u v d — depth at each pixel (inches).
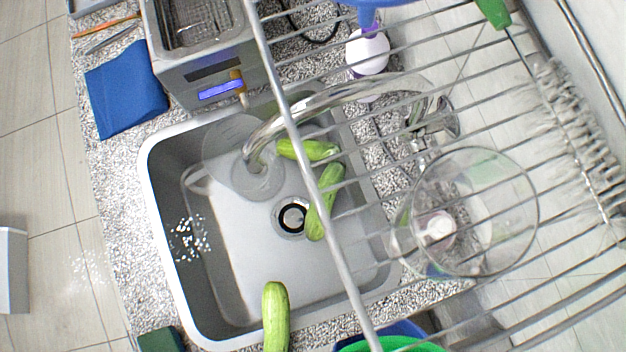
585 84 13.88
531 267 22.48
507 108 19.83
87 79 35.01
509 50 17.98
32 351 57.17
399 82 18.57
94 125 34.00
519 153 20.06
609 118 13.18
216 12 32.90
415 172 33.81
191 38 31.58
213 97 33.72
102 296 61.36
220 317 35.14
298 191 39.56
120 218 31.75
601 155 12.31
